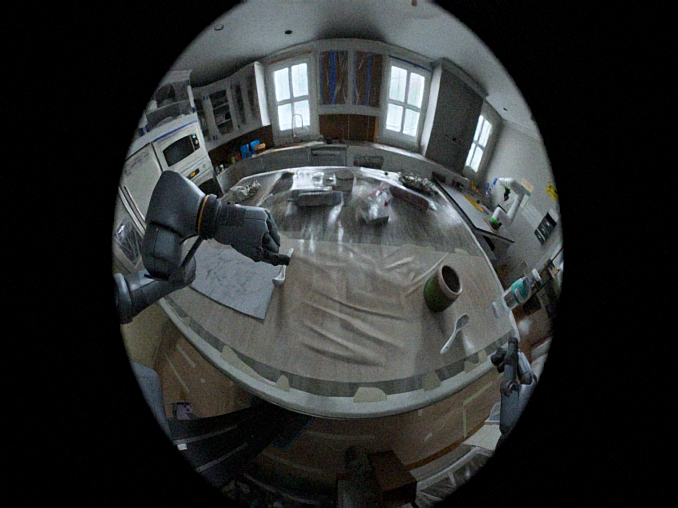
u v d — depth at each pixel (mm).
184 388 423
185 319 212
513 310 799
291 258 371
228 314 255
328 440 529
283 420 469
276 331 248
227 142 1765
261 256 190
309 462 401
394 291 308
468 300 267
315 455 444
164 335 621
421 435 454
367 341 241
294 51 897
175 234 82
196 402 413
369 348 232
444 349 199
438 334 230
